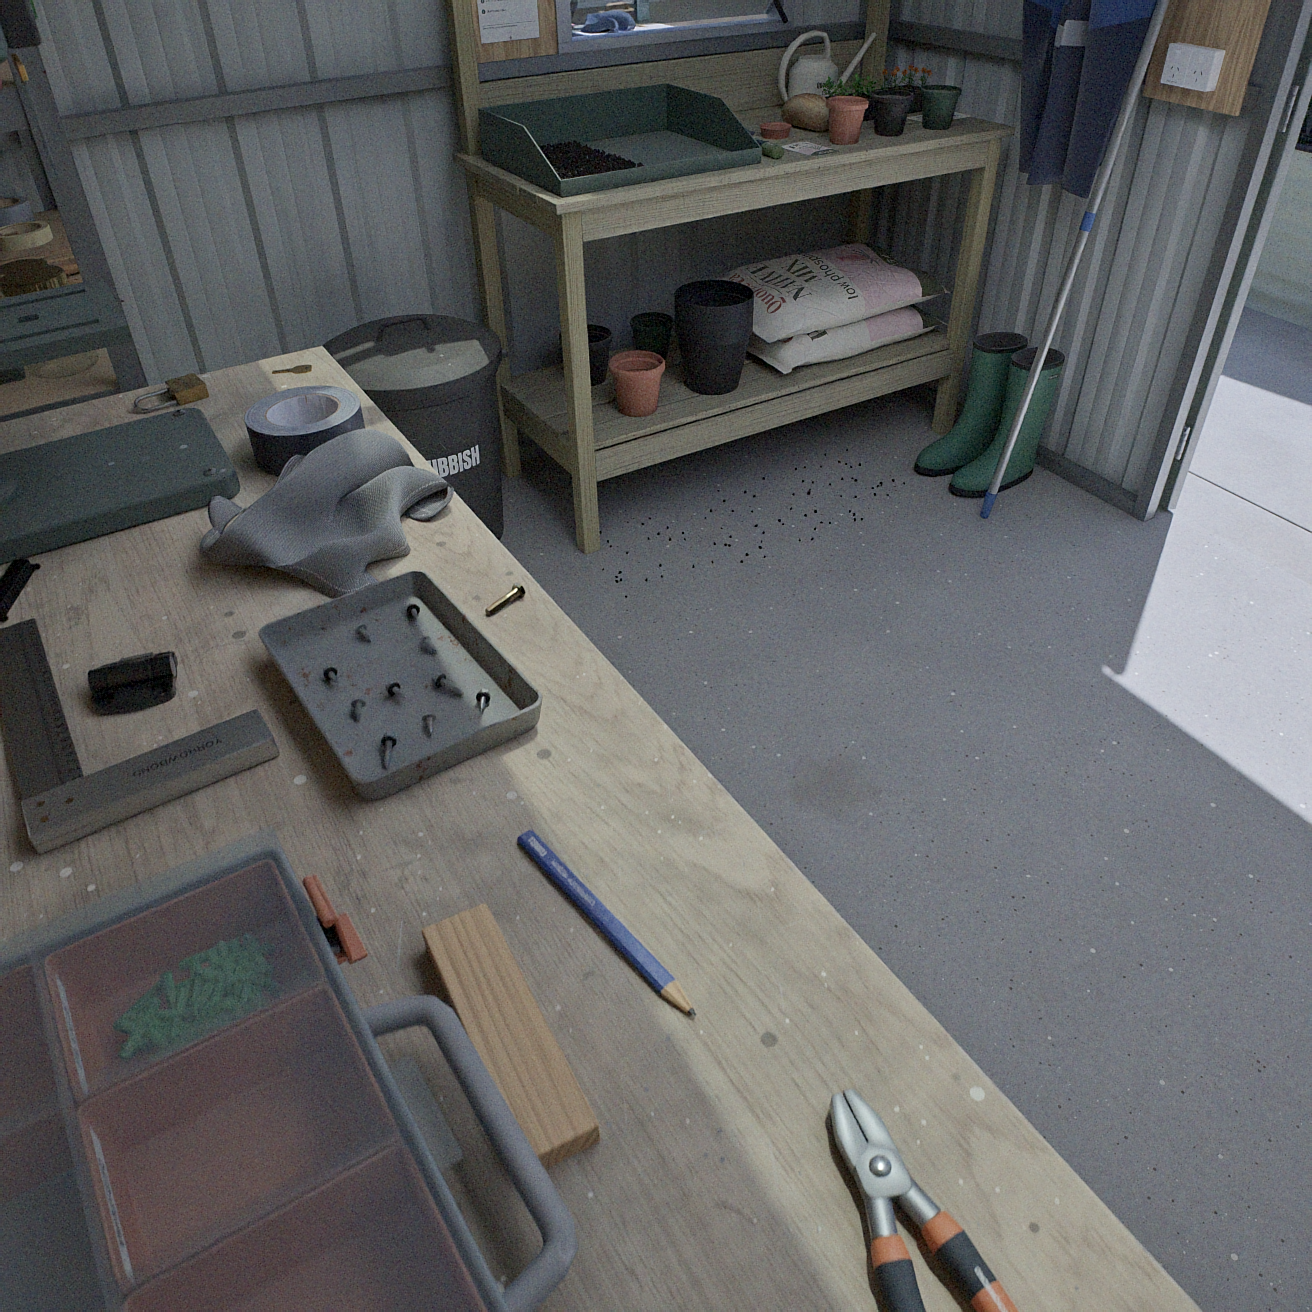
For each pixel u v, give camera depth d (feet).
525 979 1.967
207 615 2.908
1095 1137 4.614
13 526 3.139
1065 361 9.009
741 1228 1.603
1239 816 6.112
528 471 9.569
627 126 8.013
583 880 2.152
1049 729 6.739
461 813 2.304
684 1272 1.553
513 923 2.069
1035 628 7.589
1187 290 7.778
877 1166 1.626
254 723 2.458
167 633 2.845
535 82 7.786
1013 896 5.690
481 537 3.205
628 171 6.851
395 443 3.373
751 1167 1.678
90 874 2.177
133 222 7.069
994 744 6.638
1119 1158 4.534
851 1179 1.659
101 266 4.009
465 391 7.388
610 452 8.005
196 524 3.299
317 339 8.209
